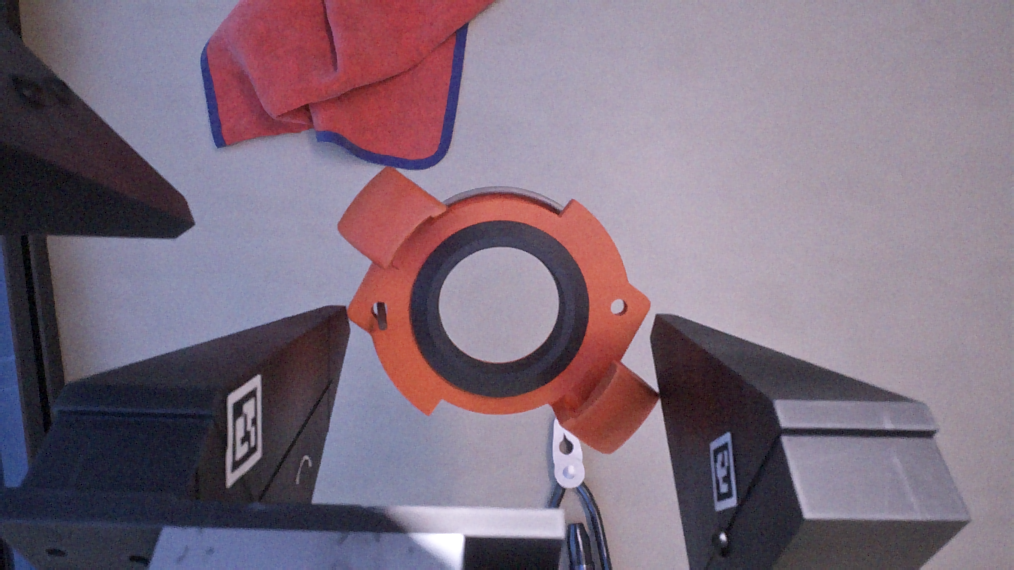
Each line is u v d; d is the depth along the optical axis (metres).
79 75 0.439
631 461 0.400
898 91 0.436
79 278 0.418
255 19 0.405
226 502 0.096
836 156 0.429
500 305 0.415
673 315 0.198
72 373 0.409
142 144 0.431
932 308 0.414
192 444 0.106
